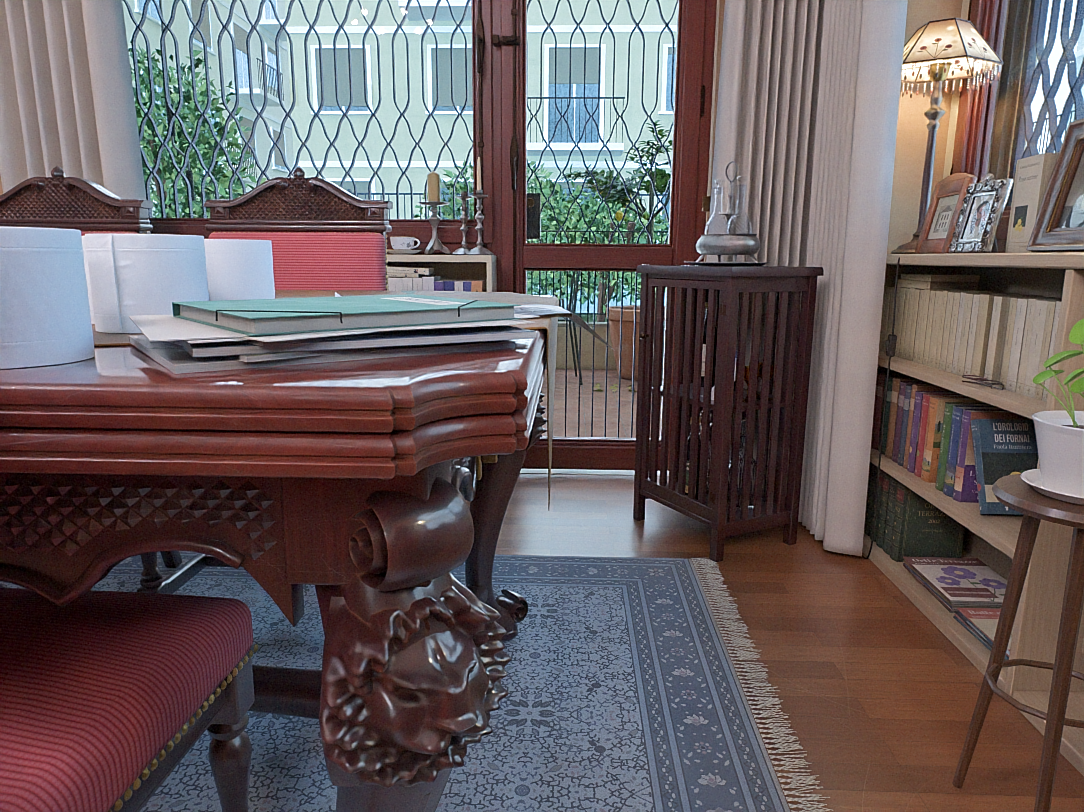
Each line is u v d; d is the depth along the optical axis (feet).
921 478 6.413
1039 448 3.398
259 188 6.042
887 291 7.377
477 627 1.993
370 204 6.019
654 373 7.738
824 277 7.418
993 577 6.317
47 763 1.834
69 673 2.145
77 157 8.353
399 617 1.874
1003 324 5.451
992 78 6.524
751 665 5.301
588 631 5.753
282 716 4.667
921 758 4.340
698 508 7.288
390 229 6.147
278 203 6.096
